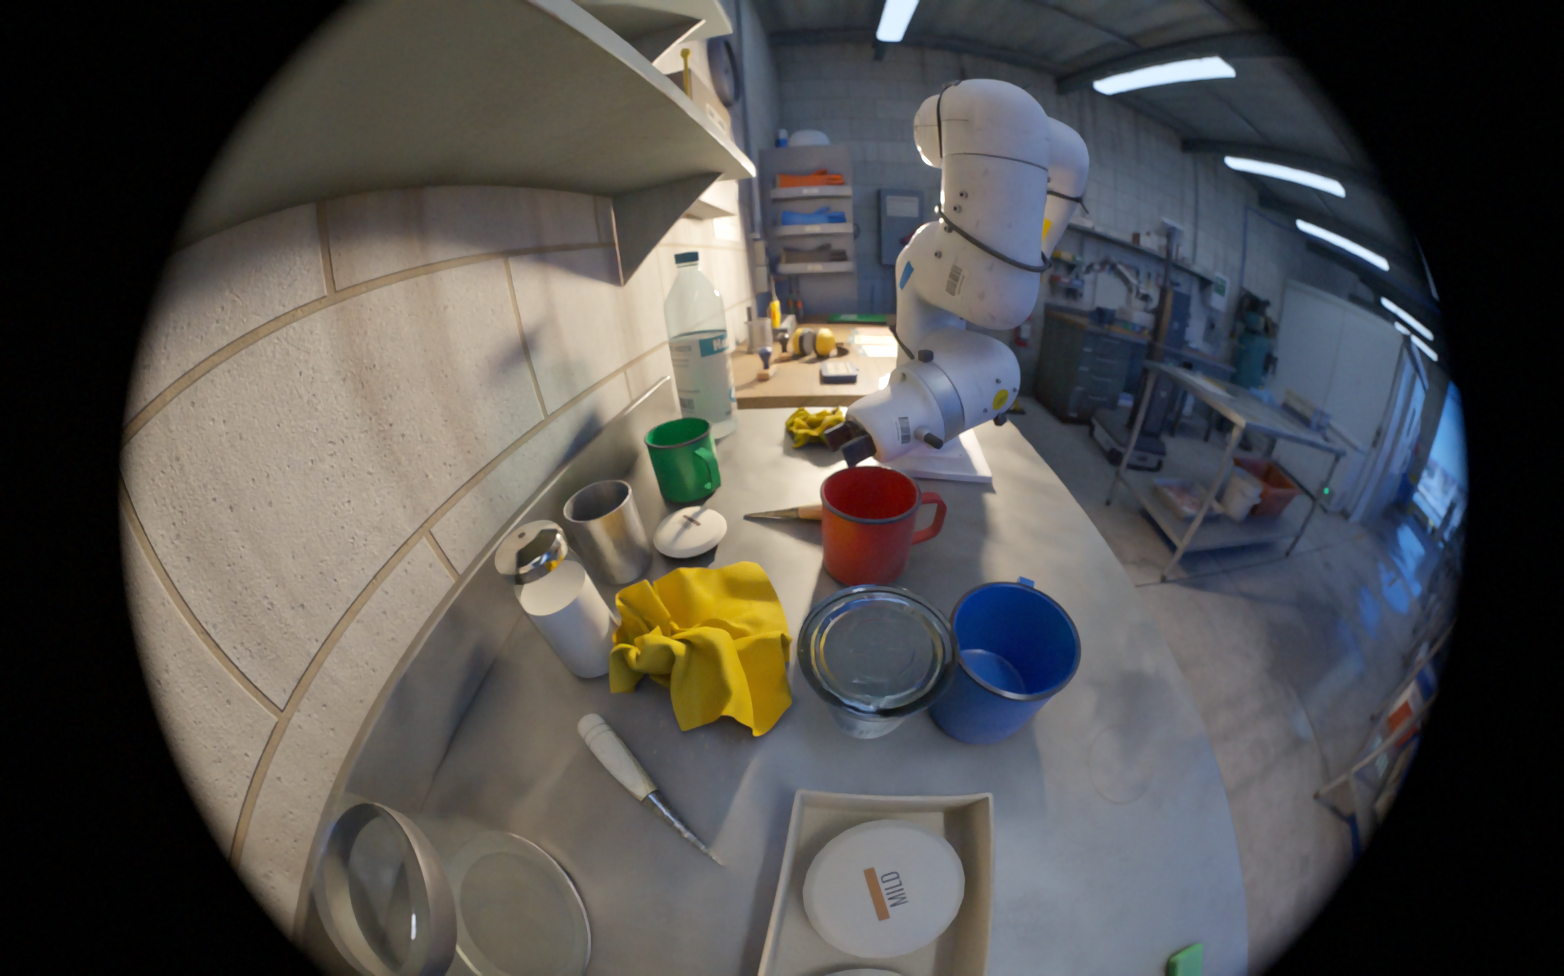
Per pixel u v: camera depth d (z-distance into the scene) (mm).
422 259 171
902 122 1893
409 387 193
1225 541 1053
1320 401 1288
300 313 77
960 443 518
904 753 208
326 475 123
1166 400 1662
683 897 131
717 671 232
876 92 1749
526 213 275
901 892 106
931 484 466
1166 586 1200
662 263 634
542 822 157
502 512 315
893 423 274
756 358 1045
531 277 315
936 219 2362
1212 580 1141
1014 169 154
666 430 479
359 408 148
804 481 488
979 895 102
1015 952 77
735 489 482
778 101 1839
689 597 308
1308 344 1290
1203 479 1485
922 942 84
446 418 238
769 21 1152
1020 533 376
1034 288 214
